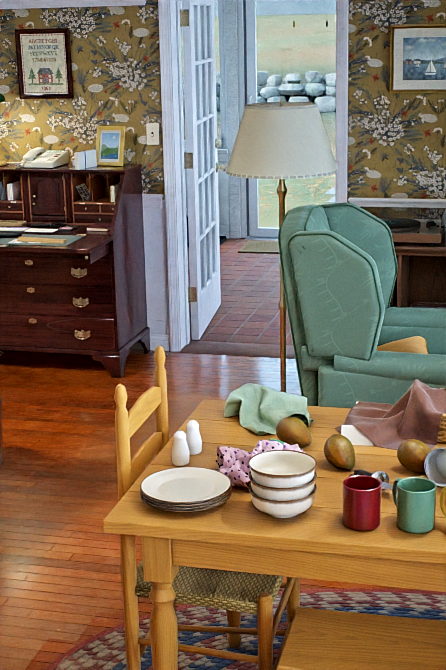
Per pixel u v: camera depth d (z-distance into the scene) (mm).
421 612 3536
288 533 2418
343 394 4109
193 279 6494
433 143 5771
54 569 3883
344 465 2730
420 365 4012
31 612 3601
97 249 5626
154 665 2646
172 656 2634
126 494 2637
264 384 5806
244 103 9419
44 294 5946
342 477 2706
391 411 2977
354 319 4030
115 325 5899
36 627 3511
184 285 6419
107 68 6095
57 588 3752
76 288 5891
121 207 5879
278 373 5980
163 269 6319
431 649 2514
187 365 6154
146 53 6020
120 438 2705
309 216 4218
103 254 5712
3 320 6047
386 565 2433
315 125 4450
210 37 6853
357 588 3695
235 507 2553
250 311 7263
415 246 5427
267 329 6833
